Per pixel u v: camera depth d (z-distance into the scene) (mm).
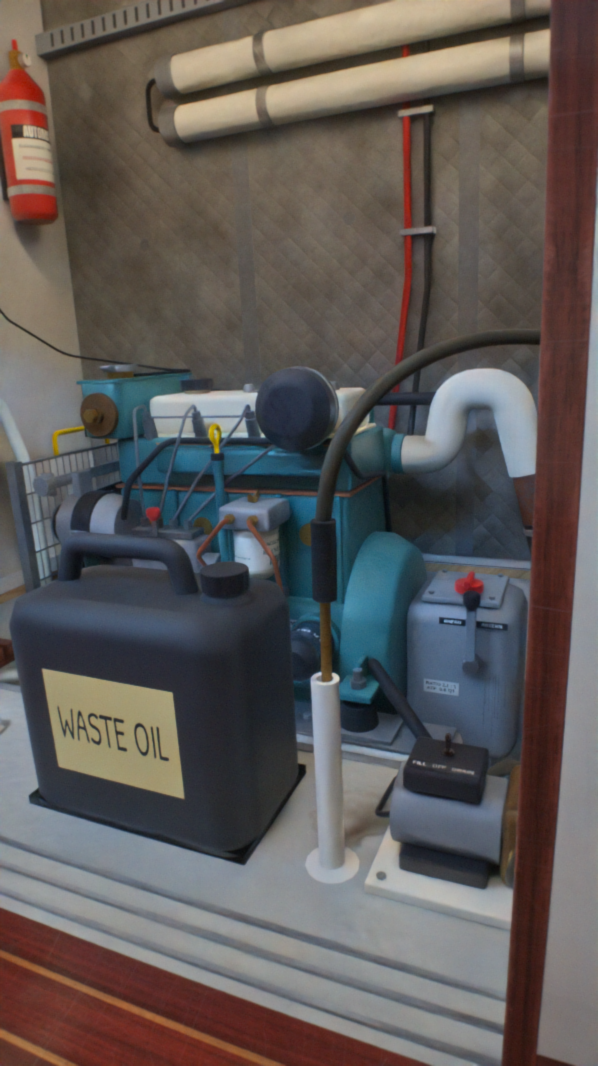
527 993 409
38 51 1542
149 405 1273
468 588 1097
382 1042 469
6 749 859
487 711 1112
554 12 274
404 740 1035
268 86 1338
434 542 1517
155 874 638
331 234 1426
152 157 1537
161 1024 490
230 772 626
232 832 643
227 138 1457
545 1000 406
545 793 369
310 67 1352
